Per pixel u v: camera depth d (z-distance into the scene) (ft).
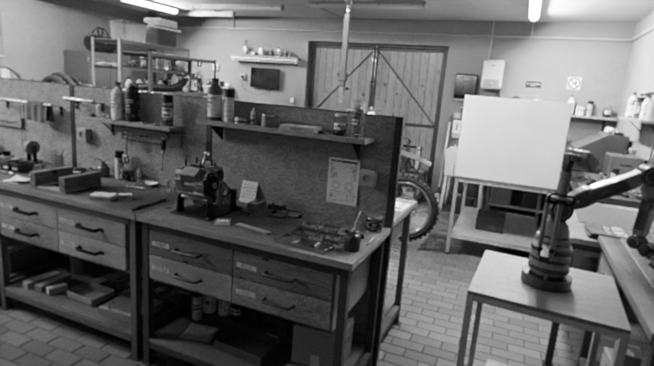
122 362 8.323
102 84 22.715
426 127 22.567
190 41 26.682
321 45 23.924
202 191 7.615
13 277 10.225
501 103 13.826
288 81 24.645
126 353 8.593
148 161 10.038
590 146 16.046
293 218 8.210
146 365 8.291
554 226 5.746
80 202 8.217
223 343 7.947
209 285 7.450
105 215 8.115
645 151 13.926
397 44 22.212
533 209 19.461
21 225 9.088
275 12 22.773
